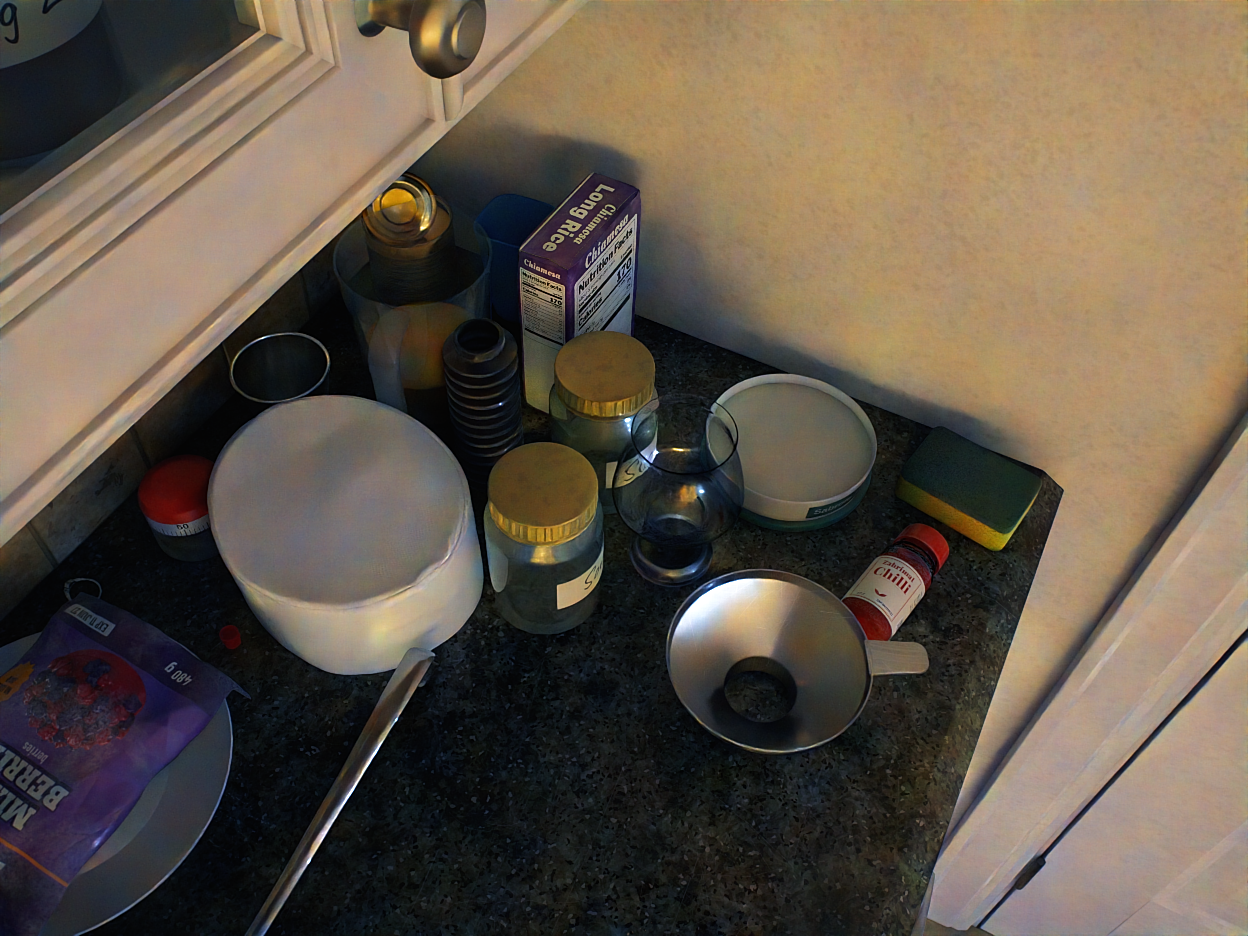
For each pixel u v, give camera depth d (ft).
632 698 2.566
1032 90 2.321
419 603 2.453
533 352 2.918
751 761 2.480
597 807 2.402
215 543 2.731
